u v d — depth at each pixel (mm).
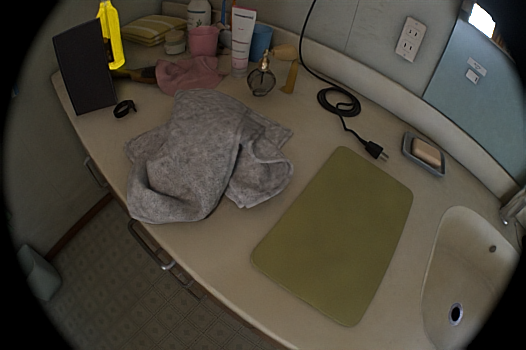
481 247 378
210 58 518
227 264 277
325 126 452
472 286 387
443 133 449
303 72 571
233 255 285
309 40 538
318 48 535
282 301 256
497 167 372
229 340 800
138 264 939
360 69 503
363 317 246
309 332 233
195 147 313
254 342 807
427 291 392
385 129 476
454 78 365
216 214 317
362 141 427
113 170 334
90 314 716
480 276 392
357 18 440
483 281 383
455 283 399
